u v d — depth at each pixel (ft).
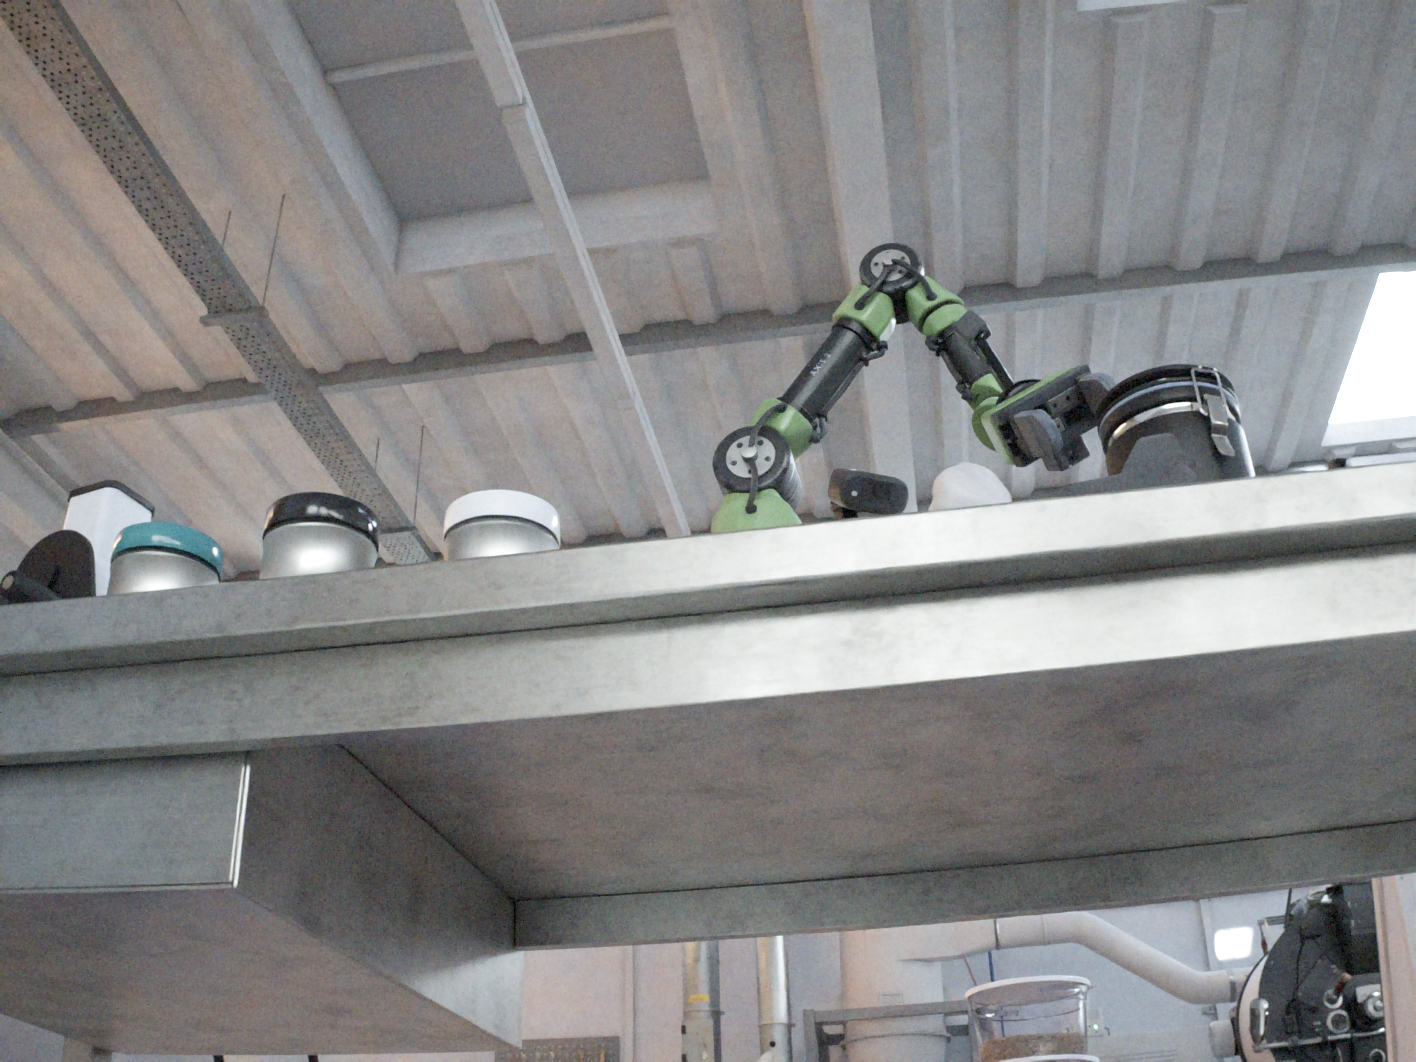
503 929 4.574
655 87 15.511
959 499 2.892
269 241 16.171
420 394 18.750
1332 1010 16.660
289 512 3.276
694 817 4.005
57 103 13.943
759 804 3.921
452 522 3.321
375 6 14.348
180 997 3.831
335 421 16.637
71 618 2.998
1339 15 13.517
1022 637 2.734
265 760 3.031
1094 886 4.449
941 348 4.573
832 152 15.113
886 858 4.423
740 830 4.122
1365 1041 16.368
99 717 2.978
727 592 2.797
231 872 2.843
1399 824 4.366
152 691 2.989
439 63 14.932
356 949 3.385
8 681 3.063
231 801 2.922
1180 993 20.366
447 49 14.898
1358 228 16.207
